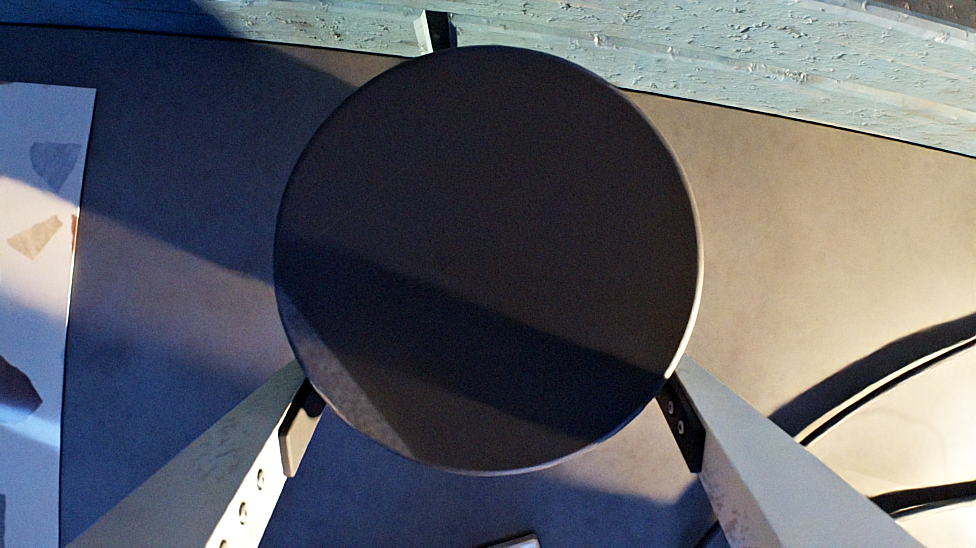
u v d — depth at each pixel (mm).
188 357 285
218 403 285
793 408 291
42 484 283
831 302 291
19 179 279
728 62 237
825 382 291
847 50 196
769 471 101
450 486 288
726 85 259
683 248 119
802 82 240
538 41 241
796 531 86
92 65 281
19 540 283
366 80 284
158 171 283
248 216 284
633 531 291
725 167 288
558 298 119
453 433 119
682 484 291
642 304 119
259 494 107
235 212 284
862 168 290
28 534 283
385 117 117
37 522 283
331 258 118
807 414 292
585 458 290
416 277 118
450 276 118
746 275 289
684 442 124
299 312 118
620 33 220
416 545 289
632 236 119
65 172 280
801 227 290
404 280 118
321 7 235
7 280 280
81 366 284
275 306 285
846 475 293
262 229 284
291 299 118
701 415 121
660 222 119
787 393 291
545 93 118
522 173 118
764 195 289
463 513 289
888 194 290
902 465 293
